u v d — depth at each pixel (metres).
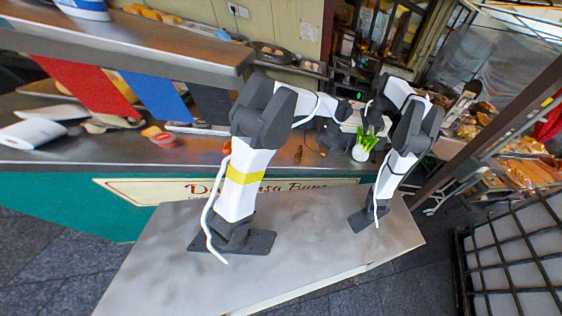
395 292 1.191
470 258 1.364
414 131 0.332
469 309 1.159
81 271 0.816
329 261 0.460
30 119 0.417
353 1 7.126
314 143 0.795
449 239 1.695
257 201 0.516
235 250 0.397
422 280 1.312
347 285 1.128
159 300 0.318
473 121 2.515
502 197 1.999
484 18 5.085
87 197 0.543
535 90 0.420
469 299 1.231
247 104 0.264
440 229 1.753
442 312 1.195
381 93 0.508
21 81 1.316
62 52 0.332
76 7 0.285
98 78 0.395
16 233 0.837
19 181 0.447
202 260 0.378
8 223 0.852
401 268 1.327
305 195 0.586
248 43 1.717
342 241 0.511
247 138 0.294
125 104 0.449
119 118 0.512
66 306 0.735
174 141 0.545
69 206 0.555
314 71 1.791
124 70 0.375
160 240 0.380
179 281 0.344
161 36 0.345
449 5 4.445
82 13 0.292
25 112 0.440
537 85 0.416
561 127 2.850
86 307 0.749
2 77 1.276
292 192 0.578
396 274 1.282
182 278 0.348
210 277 0.363
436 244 1.600
